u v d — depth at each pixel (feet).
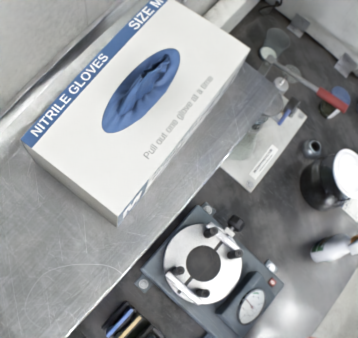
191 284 2.703
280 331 2.801
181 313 2.919
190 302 2.751
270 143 3.029
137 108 1.246
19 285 1.443
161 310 2.940
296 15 3.066
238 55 1.248
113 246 1.431
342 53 2.965
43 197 1.490
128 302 2.979
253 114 1.457
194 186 1.435
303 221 2.923
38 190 1.497
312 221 2.914
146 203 1.444
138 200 1.414
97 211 1.439
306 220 2.922
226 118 1.466
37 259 1.453
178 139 1.220
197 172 1.443
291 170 3.004
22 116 1.557
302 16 3.023
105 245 1.434
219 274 2.692
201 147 1.457
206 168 1.441
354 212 2.869
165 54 1.163
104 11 1.497
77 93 1.284
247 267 2.745
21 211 1.490
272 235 2.937
